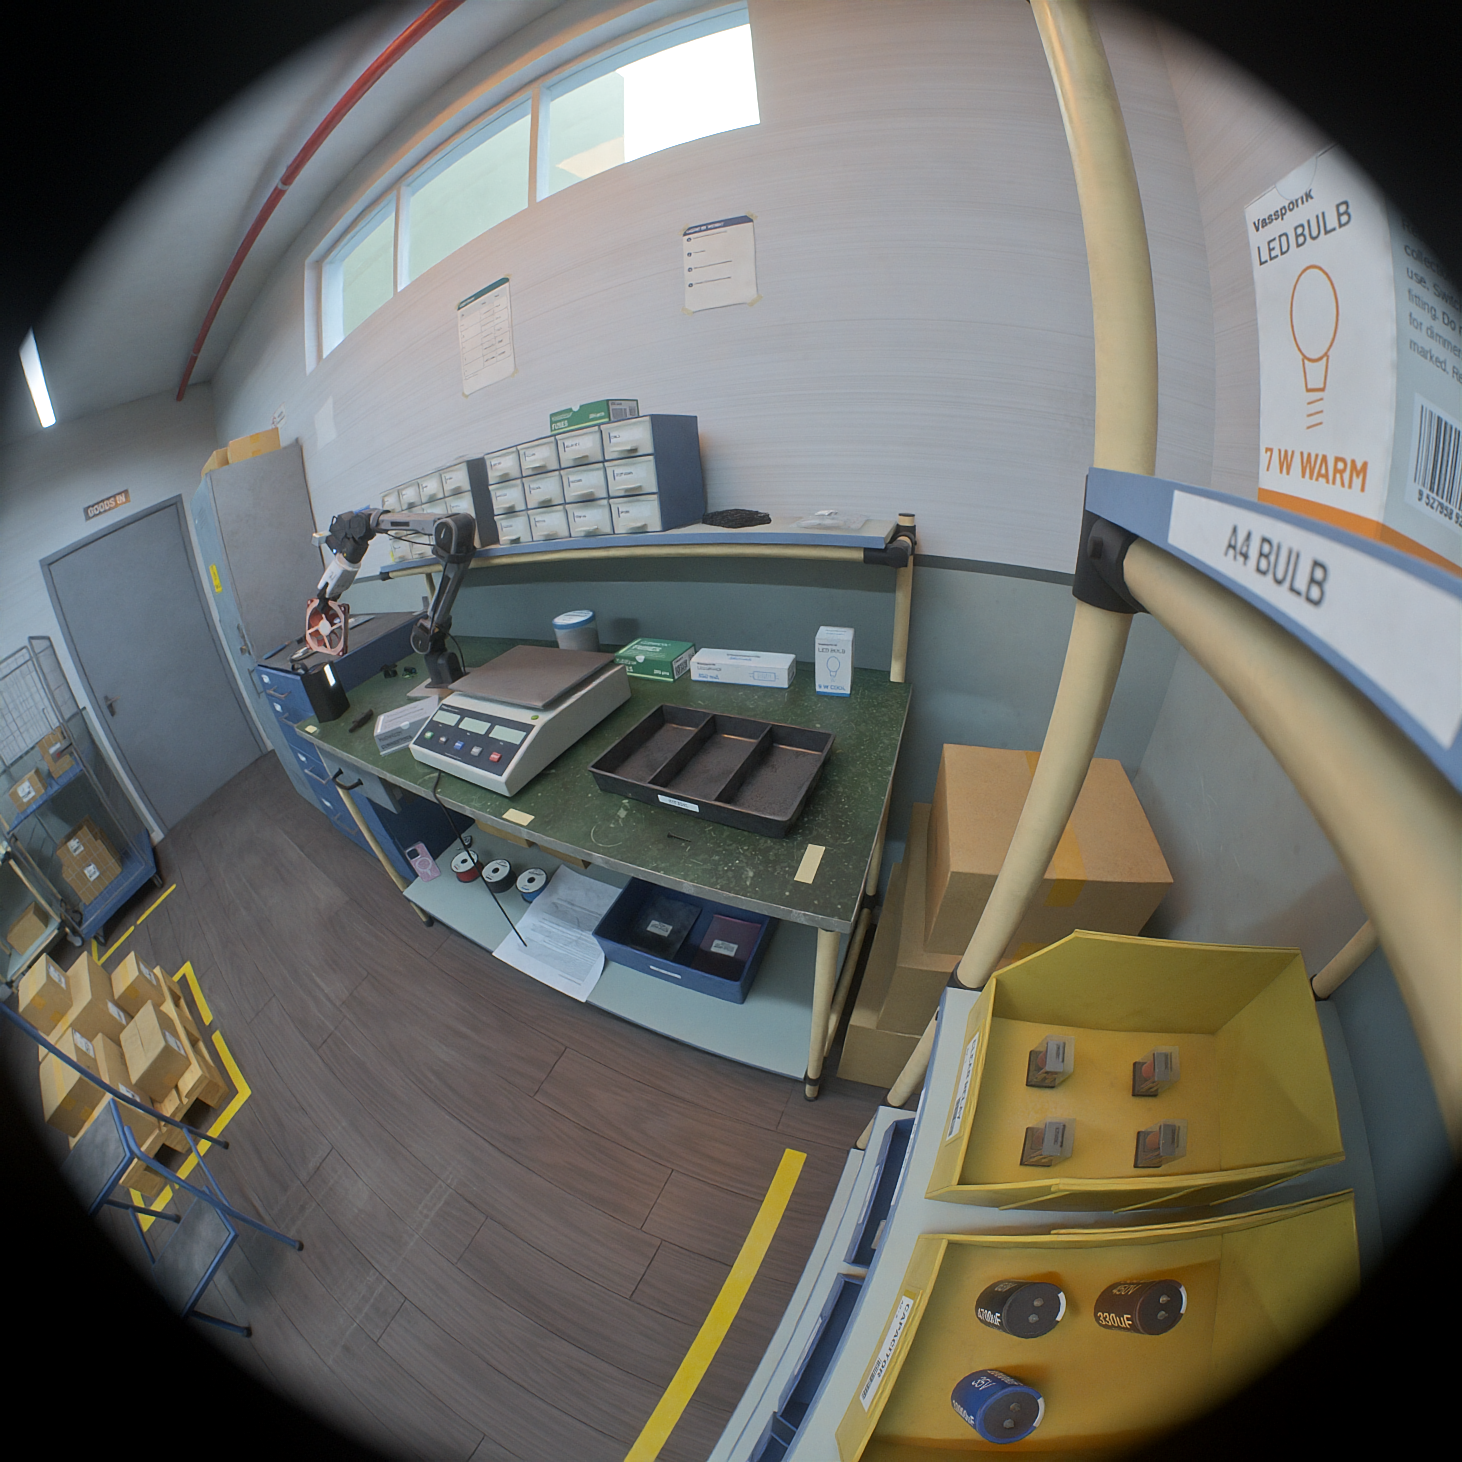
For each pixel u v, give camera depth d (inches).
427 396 39.29
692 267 26.34
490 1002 47.20
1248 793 18.37
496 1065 40.21
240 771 91.44
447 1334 12.66
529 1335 15.07
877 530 28.38
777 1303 20.40
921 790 44.62
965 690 38.06
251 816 74.72
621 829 24.77
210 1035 30.85
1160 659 30.07
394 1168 26.72
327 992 43.70
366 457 46.87
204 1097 21.52
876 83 12.39
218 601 52.39
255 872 60.43
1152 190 11.05
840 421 30.55
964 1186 6.23
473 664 46.44
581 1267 22.42
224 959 42.66
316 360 42.48
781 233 23.16
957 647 36.49
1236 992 7.95
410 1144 29.74
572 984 42.48
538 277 29.14
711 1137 35.24
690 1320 18.81
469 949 53.48
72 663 35.75
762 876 21.71
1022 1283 4.40
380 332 35.66
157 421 41.17
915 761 43.24
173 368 34.71
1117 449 5.49
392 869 50.26
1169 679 30.44
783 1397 6.32
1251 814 17.74
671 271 26.92
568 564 45.18
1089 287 18.37
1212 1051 8.51
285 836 69.97
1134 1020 9.88
